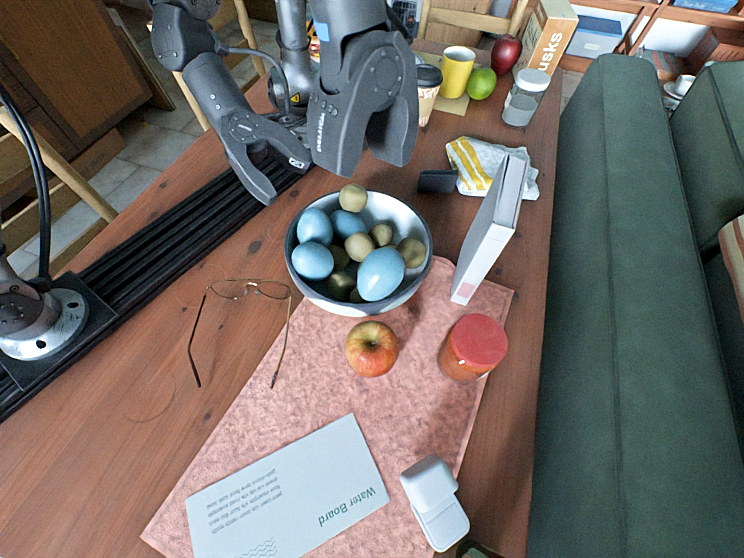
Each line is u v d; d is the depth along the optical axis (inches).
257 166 25.93
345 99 11.54
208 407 17.45
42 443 16.39
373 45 11.32
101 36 60.70
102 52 61.67
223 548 14.16
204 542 14.25
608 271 21.31
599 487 15.56
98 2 58.67
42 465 15.89
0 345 17.00
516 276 22.31
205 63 17.62
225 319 20.17
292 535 14.44
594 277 22.04
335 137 12.17
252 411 17.24
